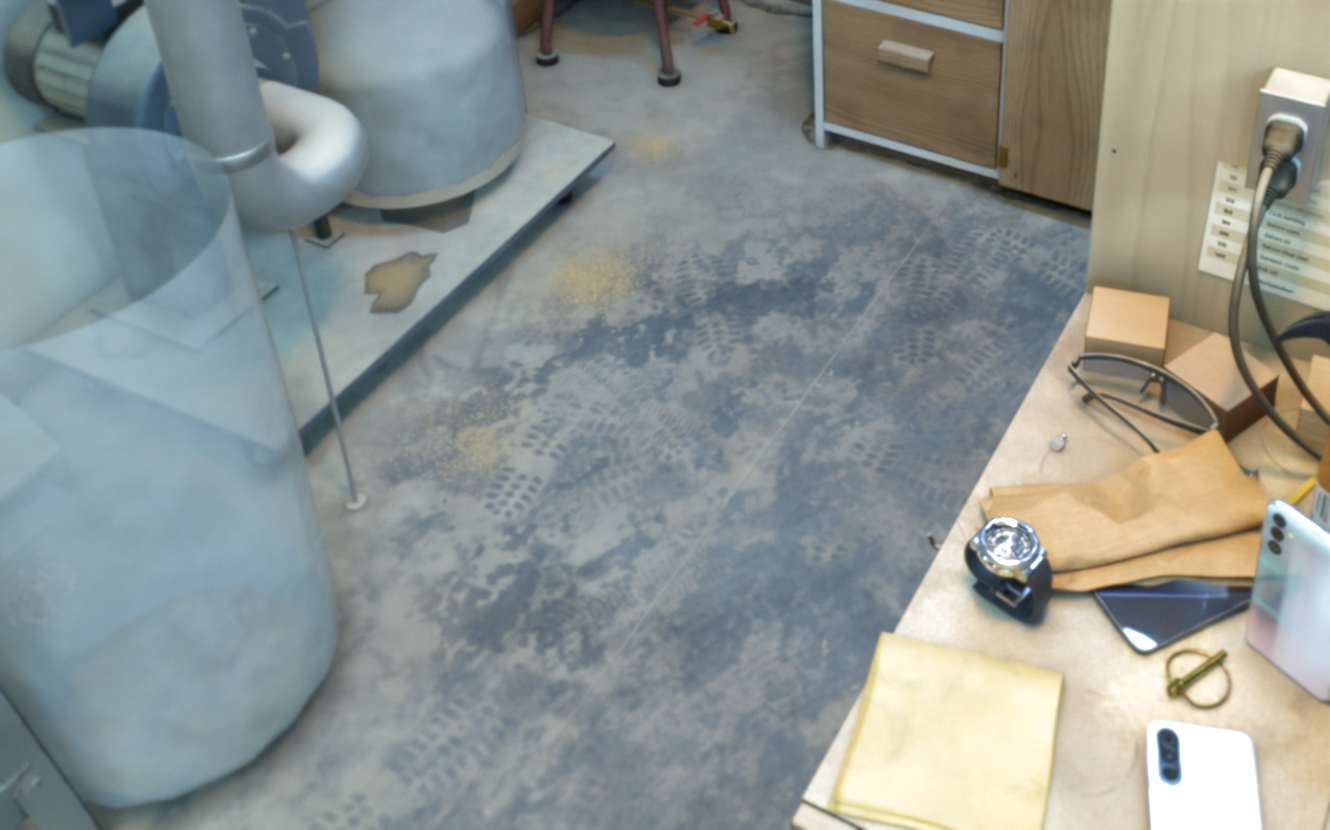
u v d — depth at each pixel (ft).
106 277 9.249
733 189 10.540
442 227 9.566
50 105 8.374
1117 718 4.019
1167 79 4.824
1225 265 5.059
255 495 8.357
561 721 7.217
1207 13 4.651
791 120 11.225
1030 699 4.013
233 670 7.479
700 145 10.972
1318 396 4.759
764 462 8.492
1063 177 10.002
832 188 10.542
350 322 8.860
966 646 4.195
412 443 8.642
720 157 10.850
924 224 10.210
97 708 7.337
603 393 8.940
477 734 7.172
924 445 8.587
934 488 8.333
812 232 10.146
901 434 8.656
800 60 11.903
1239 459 4.743
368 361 8.594
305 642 7.595
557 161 10.128
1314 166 4.557
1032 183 10.141
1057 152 9.927
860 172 10.693
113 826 6.868
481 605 7.747
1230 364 4.872
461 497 8.317
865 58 10.363
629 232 10.160
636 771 7.009
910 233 10.132
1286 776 3.896
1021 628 4.242
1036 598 4.155
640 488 8.349
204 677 7.453
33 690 7.426
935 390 8.938
